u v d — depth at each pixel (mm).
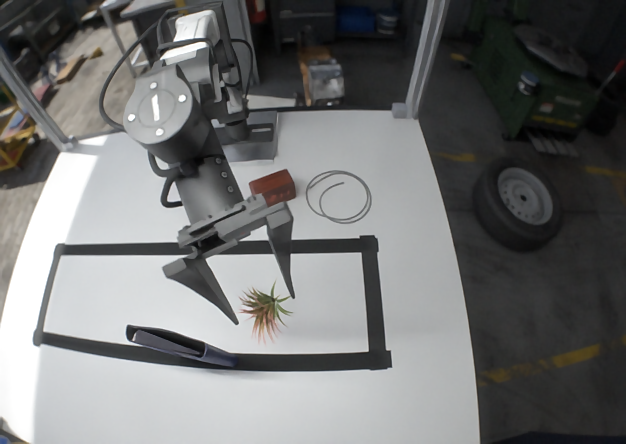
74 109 2477
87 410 530
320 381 567
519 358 1322
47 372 564
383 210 736
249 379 573
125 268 690
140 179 817
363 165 801
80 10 3615
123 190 803
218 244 285
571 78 1533
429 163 800
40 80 3016
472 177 1849
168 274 228
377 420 526
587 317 1371
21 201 1961
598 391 1158
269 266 682
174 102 198
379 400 544
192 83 247
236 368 583
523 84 1555
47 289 667
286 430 525
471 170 1876
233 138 815
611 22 2082
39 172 2095
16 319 625
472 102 2209
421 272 661
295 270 675
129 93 2468
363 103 2188
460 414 517
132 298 655
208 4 387
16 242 1772
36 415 509
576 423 1103
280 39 2390
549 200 1544
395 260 676
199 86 247
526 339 1363
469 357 569
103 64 2869
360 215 732
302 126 876
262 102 2233
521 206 1542
